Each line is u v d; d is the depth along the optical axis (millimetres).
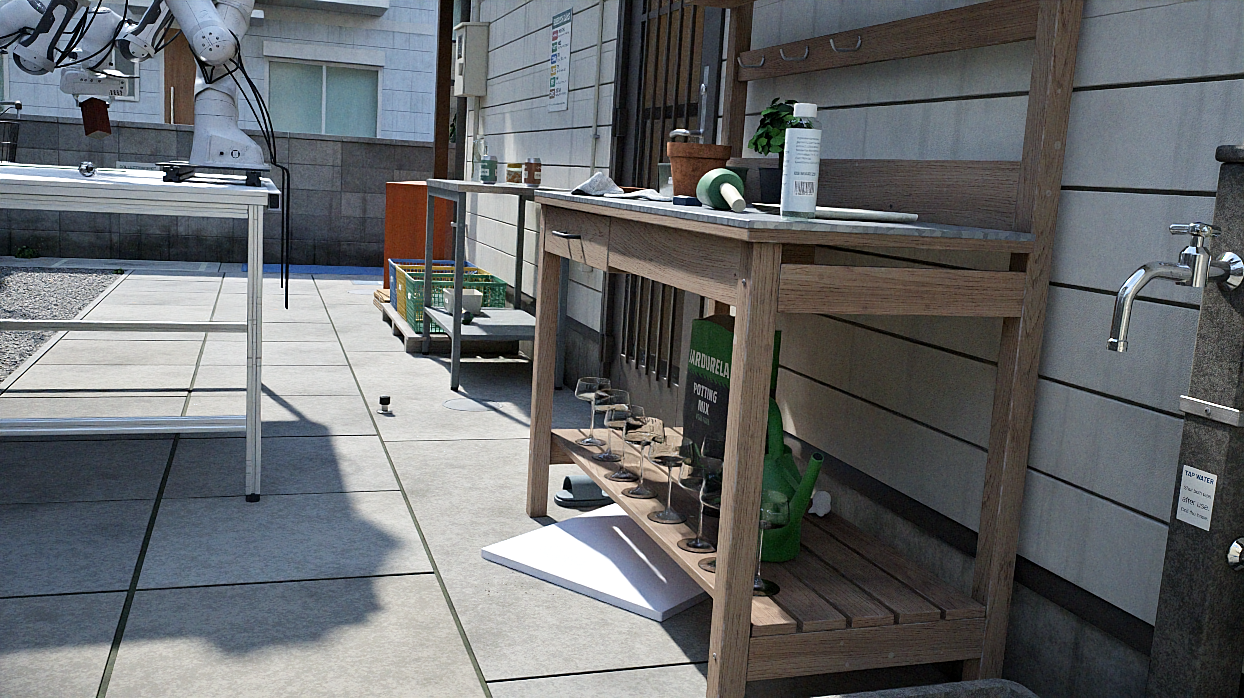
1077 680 1661
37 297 6028
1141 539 1535
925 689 1586
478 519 2690
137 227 8242
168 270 7700
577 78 4294
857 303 1575
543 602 2199
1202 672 1331
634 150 3679
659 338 3403
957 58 1952
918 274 1599
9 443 3111
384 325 5756
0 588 2107
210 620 2022
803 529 2075
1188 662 1341
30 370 4104
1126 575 1561
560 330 4301
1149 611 1520
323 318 5871
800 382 2504
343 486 2896
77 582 2159
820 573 1844
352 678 1831
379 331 5544
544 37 4802
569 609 2171
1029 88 1769
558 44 4554
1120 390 1575
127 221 8213
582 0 4239
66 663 1822
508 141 5476
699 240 1705
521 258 5014
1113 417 1588
